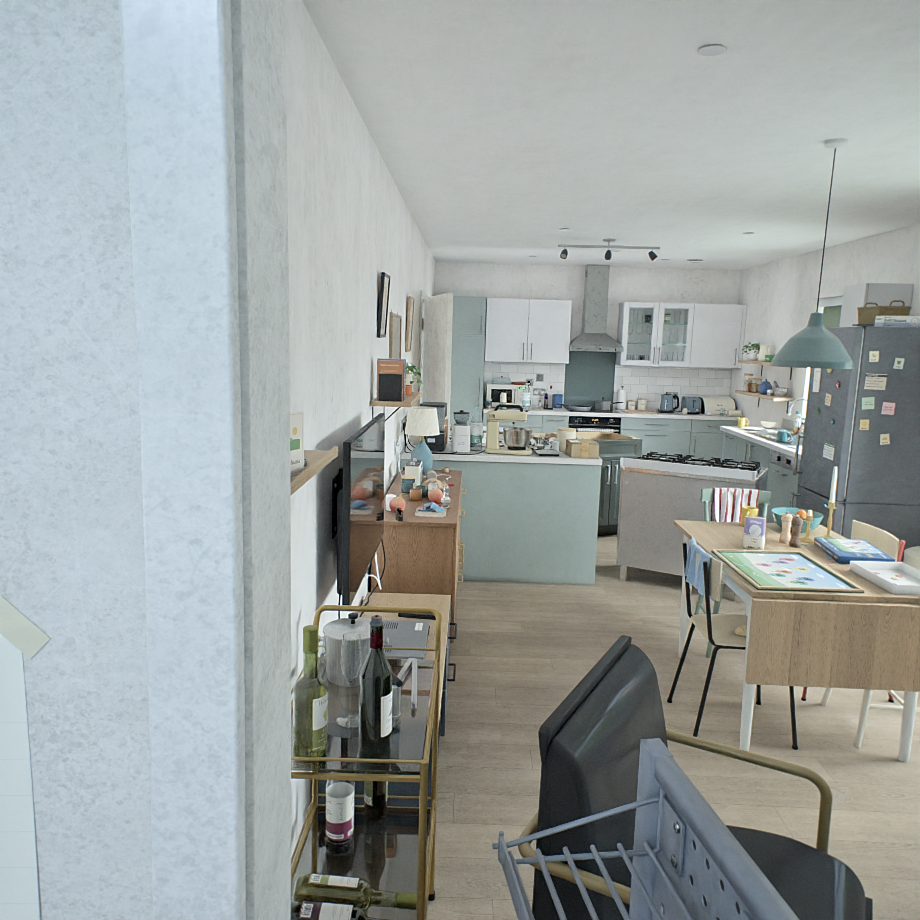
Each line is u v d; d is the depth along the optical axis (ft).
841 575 10.817
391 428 15.333
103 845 1.670
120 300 1.490
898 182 13.629
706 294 29.824
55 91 1.433
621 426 28.742
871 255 20.050
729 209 16.567
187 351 1.445
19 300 1.492
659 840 3.034
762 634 9.972
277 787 1.853
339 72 8.633
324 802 8.238
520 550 17.732
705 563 10.645
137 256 1.419
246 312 1.491
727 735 11.210
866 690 11.013
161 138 1.387
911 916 7.858
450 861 8.353
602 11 6.865
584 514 17.583
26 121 1.441
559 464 17.407
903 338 16.186
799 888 6.117
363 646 6.722
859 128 10.341
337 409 9.124
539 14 6.957
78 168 1.453
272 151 1.632
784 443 21.188
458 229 20.641
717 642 10.809
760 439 21.854
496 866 8.298
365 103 9.734
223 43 1.366
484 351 30.249
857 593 10.050
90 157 1.450
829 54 7.779
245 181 1.454
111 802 1.655
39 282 1.486
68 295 1.490
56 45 1.421
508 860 2.786
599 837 5.458
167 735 1.566
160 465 1.480
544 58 8.014
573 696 5.956
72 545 1.567
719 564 10.535
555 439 18.640
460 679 12.718
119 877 1.681
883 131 10.471
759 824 9.189
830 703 12.346
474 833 8.824
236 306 1.465
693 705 12.088
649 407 30.493
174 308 1.433
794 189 14.350
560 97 9.262
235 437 1.481
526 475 17.455
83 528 1.562
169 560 1.509
